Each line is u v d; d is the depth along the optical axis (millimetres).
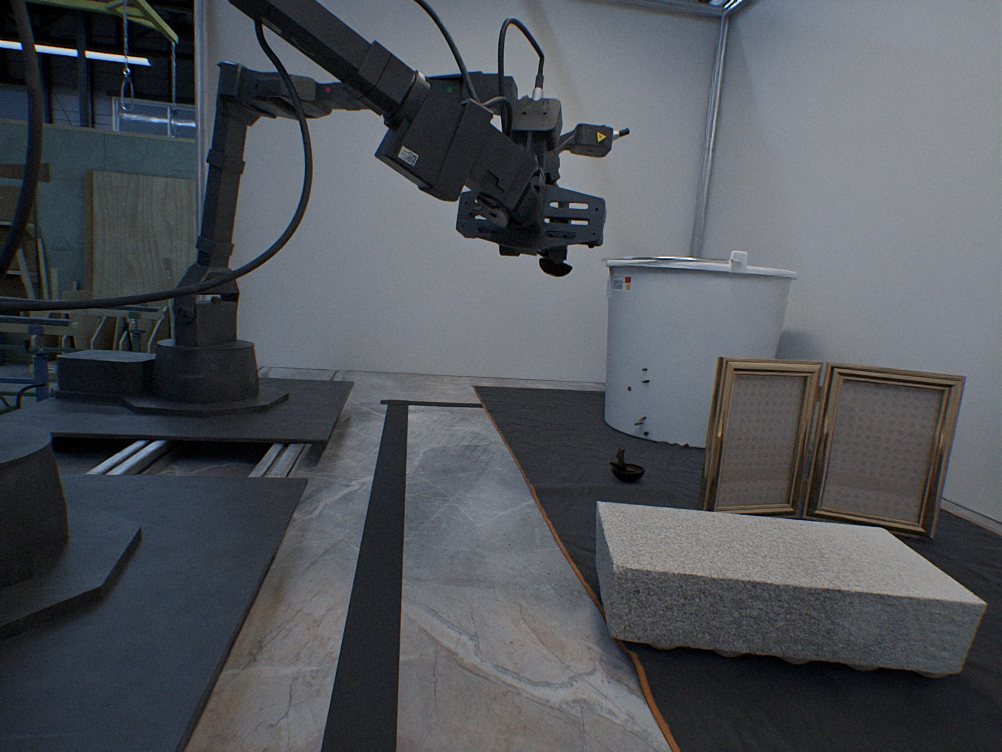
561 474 757
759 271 869
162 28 3287
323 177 1307
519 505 644
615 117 1389
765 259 1196
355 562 493
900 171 875
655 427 945
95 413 740
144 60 6656
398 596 446
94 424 694
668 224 1455
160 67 8097
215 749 295
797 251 1099
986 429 728
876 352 904
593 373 1490
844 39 1004
